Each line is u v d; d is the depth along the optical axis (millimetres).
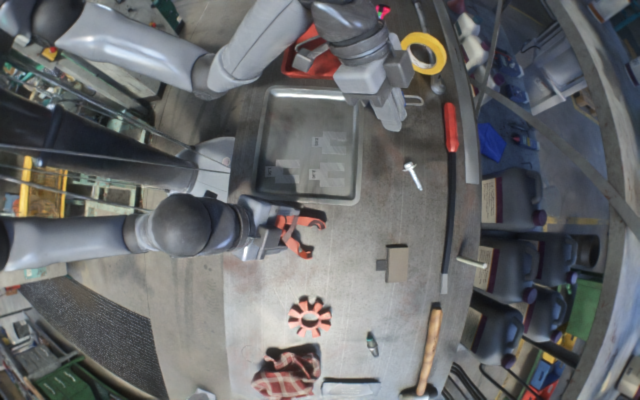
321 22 161
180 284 1274
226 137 1074
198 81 328
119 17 185
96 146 418
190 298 1266
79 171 386
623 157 112
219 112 1365
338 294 438
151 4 863
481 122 672
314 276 442
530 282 394
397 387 414
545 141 1348
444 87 458
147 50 241
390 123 298
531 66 931
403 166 459
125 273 1275
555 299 399
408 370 419
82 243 254
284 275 442
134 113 1380
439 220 449
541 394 911
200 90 342
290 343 429
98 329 1222
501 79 451
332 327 432
